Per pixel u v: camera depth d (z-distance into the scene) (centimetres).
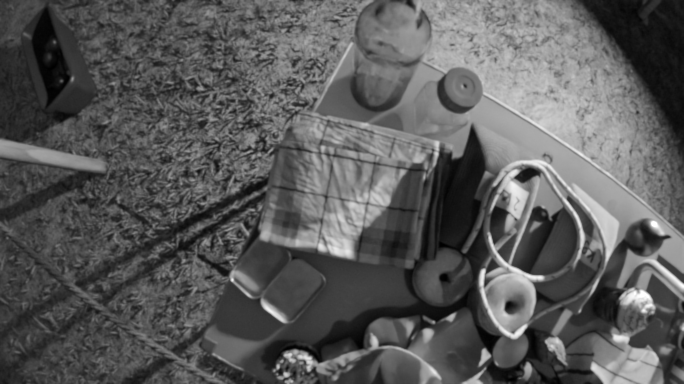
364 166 48.9
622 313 39.4
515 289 40.5
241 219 111.3
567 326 48.2
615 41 117.4
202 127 113.7
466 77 36.8
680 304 47.0
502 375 47.6
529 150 50.6
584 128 113.9
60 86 104.1
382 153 49.3
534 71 115.6
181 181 112.3
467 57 115.8
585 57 116.4
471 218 44.1
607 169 112.6
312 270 48.9
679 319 47.4
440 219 46.5
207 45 116.3
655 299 48.0
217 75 115.3
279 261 49.3
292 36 116.3
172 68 115.6
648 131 114.0
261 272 49.1
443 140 50.7
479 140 46.3
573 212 44.6
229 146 113.2
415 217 46.8
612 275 48.8
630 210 49.7
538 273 45.8
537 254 49.3
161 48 116.4
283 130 113.6
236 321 48.5
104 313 38.2
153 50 116.3
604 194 50.0
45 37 108.9
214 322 48.5
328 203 48.5
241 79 115.1
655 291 48.1
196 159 112.9
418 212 47.6
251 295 47.8
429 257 45.5
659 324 47.5
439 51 115.9
